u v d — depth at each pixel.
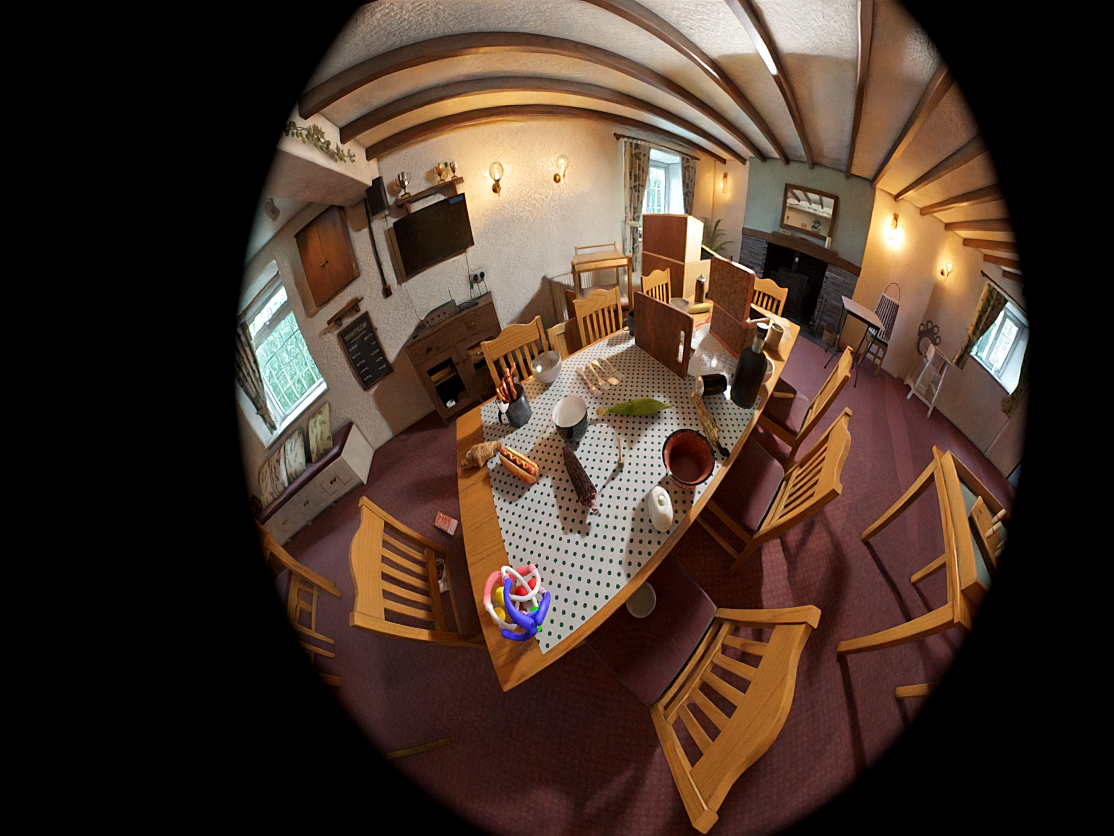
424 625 0.461
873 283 1.764
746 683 0.432
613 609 0.308
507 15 0.282
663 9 0.398
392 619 0.370
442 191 1.113
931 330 1.068
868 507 0.810
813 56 0.346
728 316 0.887
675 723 0.363
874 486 0.890
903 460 0.902
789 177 2.165
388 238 0.895
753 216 2.912
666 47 0.669
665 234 1.725
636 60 0.802
